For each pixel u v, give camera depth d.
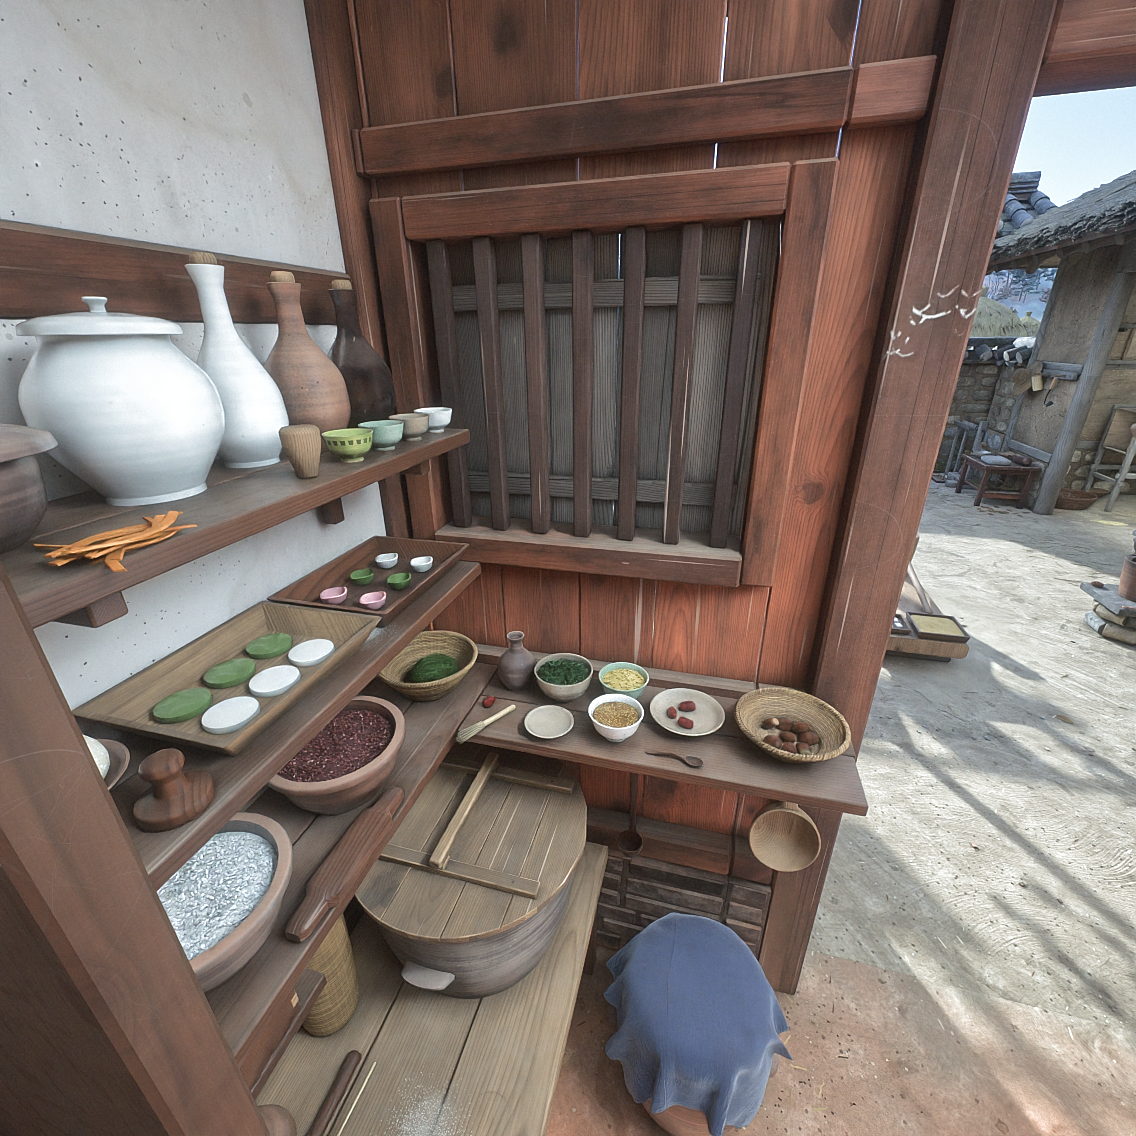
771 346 0.954
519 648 1.200
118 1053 0.196
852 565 1.043
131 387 0.524
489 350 1.113
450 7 0.923
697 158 0.910
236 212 0.822
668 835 1.475
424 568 1.073
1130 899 1.812
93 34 0.623
